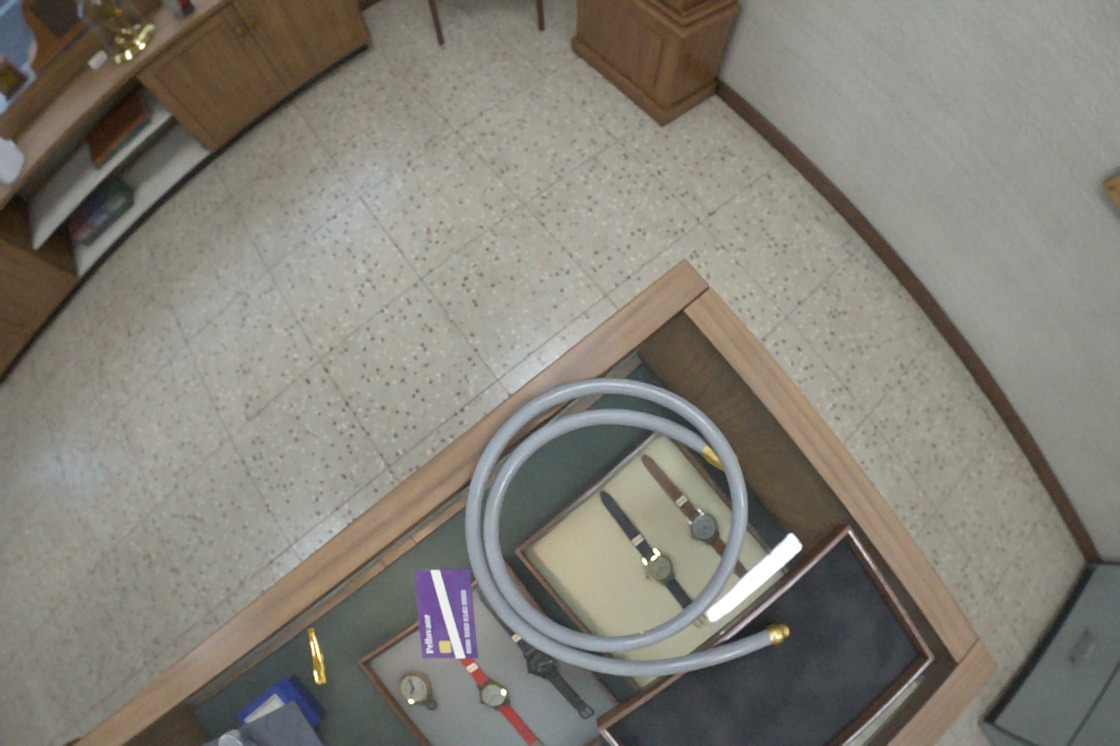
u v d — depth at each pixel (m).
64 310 1.511
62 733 1.106
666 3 1.222
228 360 1.444
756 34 1.305
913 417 1.366
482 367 1.426
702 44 1.326
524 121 1.627
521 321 1.456
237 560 1.295
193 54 1.209
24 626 1.202
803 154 1.498
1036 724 0.907
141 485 1.347
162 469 1.360
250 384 1.424
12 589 1.236
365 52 1.740
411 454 1.370
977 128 0.908
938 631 0.405
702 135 1.606
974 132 0.923
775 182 1.561
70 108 1.057
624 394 0.461
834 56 1.136
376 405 1.404
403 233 1.532
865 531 0.435
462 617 0.423
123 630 1.225
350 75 1.711
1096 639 0.940
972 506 1.291
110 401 1.417
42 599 1.234
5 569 1.254
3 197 0.992
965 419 1.359
